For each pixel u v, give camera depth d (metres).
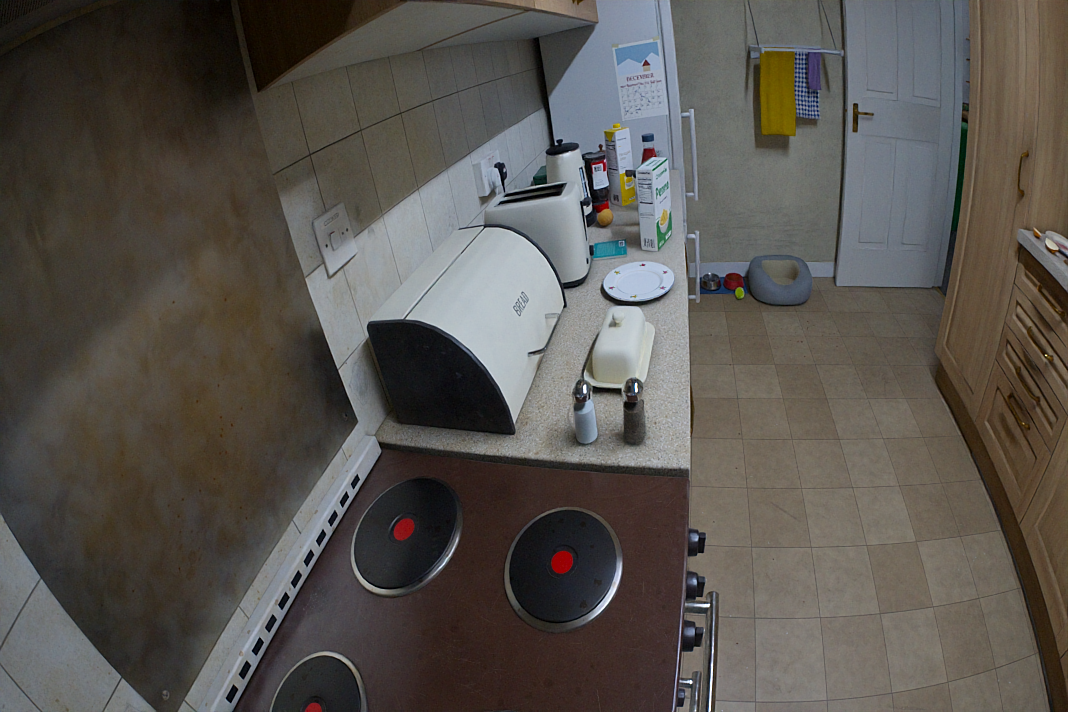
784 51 1.929
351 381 0.751
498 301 0.778
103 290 0.317
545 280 0.921
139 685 0.314
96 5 0.238
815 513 1.398
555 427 0.708
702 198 2.693
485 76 1.254
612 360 0.727
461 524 0.603
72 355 0.279
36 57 0.177
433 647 0.471
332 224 0.683
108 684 0.274
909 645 0.899
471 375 0.685
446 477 0.687
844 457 1.527
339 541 0.625
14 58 0.148
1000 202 0.914
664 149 1.705
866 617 1.040
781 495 1.511
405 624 0.500
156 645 0.352
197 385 0.450
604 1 1.487
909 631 0.929
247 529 0.518
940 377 1.559
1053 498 0.613
